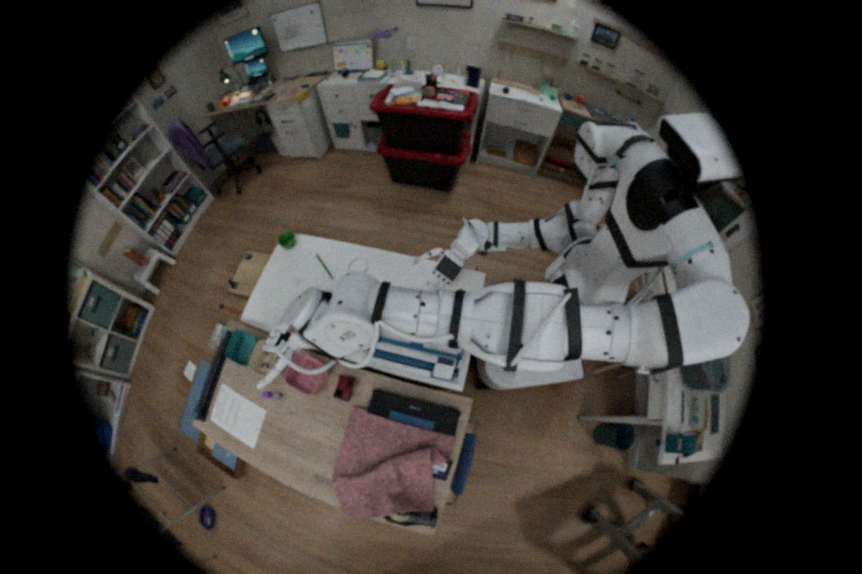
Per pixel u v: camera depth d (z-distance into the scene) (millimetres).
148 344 1497
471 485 1168
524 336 321
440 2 1104
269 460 603
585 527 975
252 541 963
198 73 1415
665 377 690
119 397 1197
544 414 1312
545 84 1486
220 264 1792
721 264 187
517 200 1976
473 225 728
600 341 289
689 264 230
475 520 1076
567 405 1322
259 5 1087
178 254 1872
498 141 2193
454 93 1358
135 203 1287
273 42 1498
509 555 957
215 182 2279
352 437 638
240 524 1007
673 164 253
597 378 1374
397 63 1689
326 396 689
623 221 373
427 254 768
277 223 1934
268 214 1985
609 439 1060
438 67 1524
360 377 713
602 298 501
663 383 700
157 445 1160
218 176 2310
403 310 337
